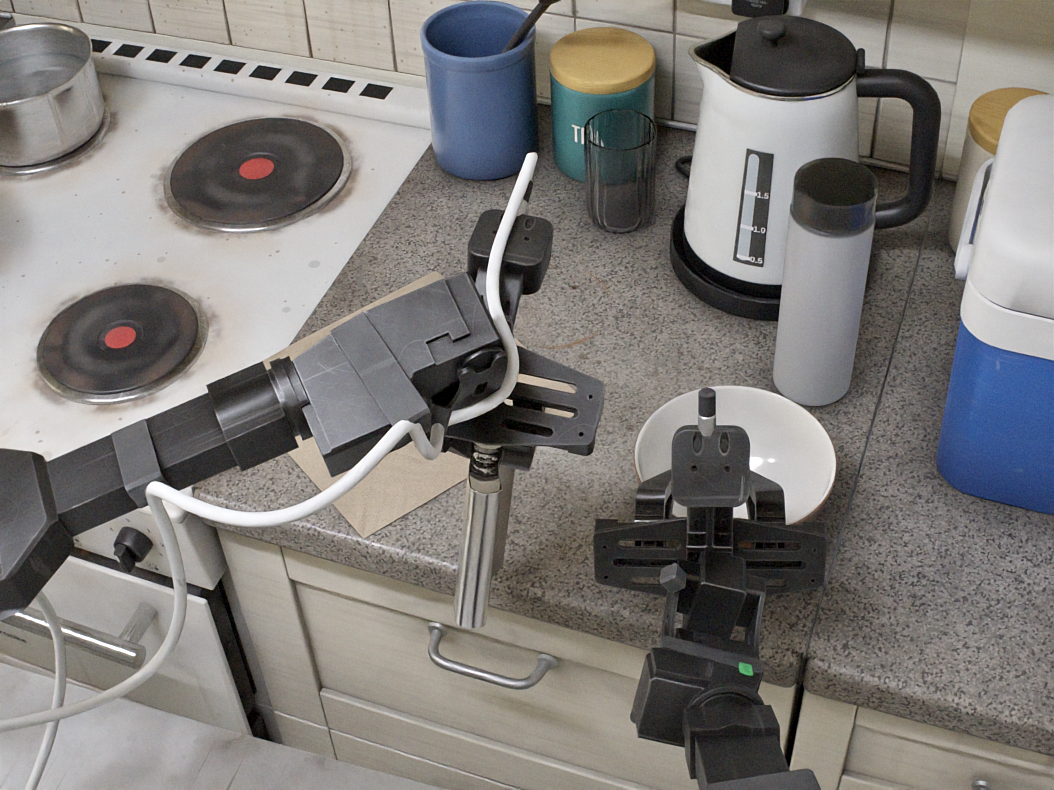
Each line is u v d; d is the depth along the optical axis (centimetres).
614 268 133.9
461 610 99.5
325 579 121.6
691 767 72.8
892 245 134.7
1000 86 132.7
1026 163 102.0
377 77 159.1
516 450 92.2
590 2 142.8
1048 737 99.0
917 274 131.7
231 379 78.6
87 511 75.4
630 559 97.5
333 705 136.7
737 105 117.6
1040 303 97.4
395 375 76.4
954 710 100.6
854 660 103.0
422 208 141.3
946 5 129.1
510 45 136.1
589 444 88.4
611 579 96.7
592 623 108.6
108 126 156.8
